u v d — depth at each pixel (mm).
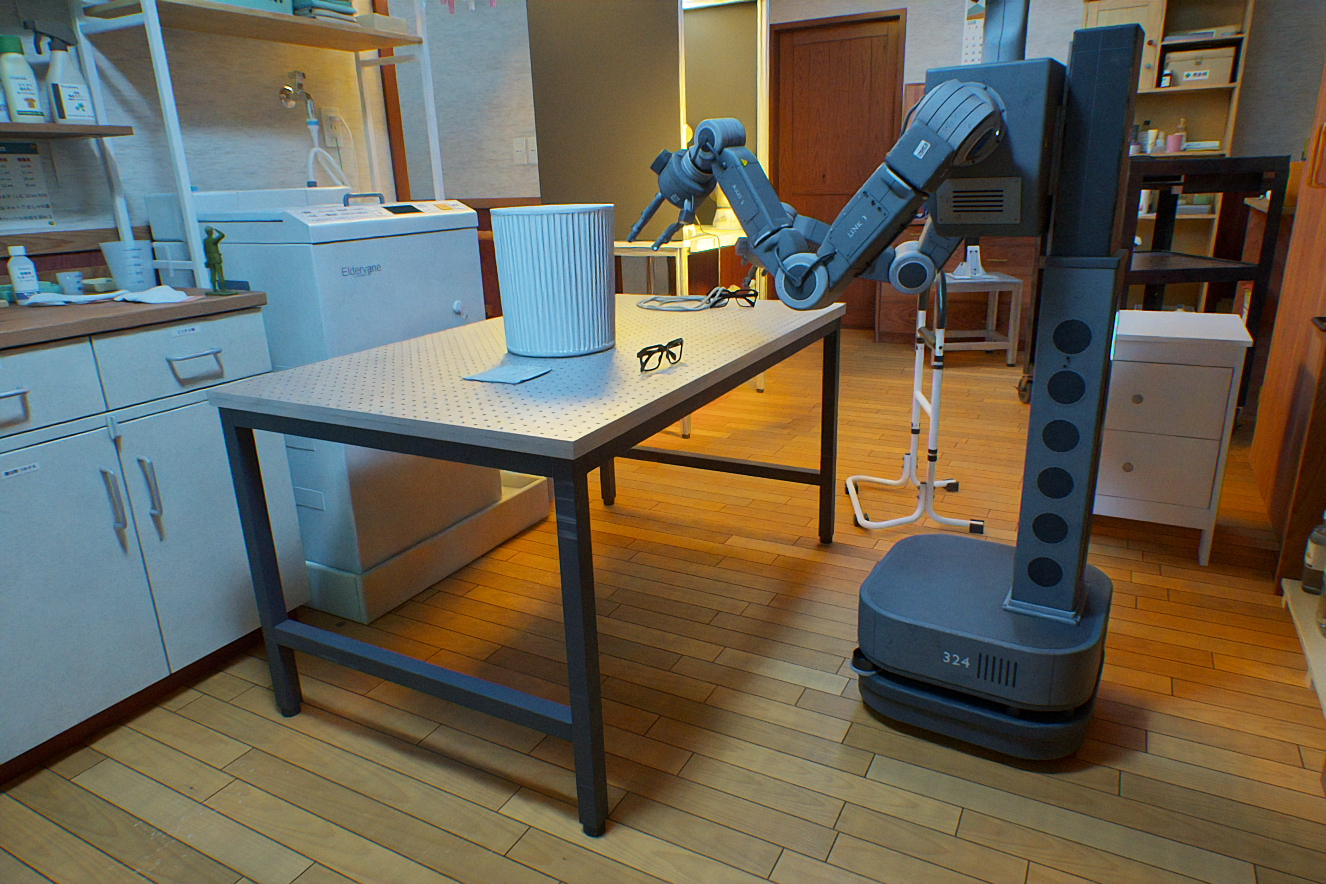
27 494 1539
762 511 2778
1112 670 1850
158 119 2217
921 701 1604
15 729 1567
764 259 1472
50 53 1984
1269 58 4396
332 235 1939
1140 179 2969
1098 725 1672
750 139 3965
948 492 2883
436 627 2127
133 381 1682
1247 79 4462
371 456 2124
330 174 2567
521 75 3920
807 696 1796
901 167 1302
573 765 1610
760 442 3485
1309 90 4356
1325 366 1958
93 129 1884
